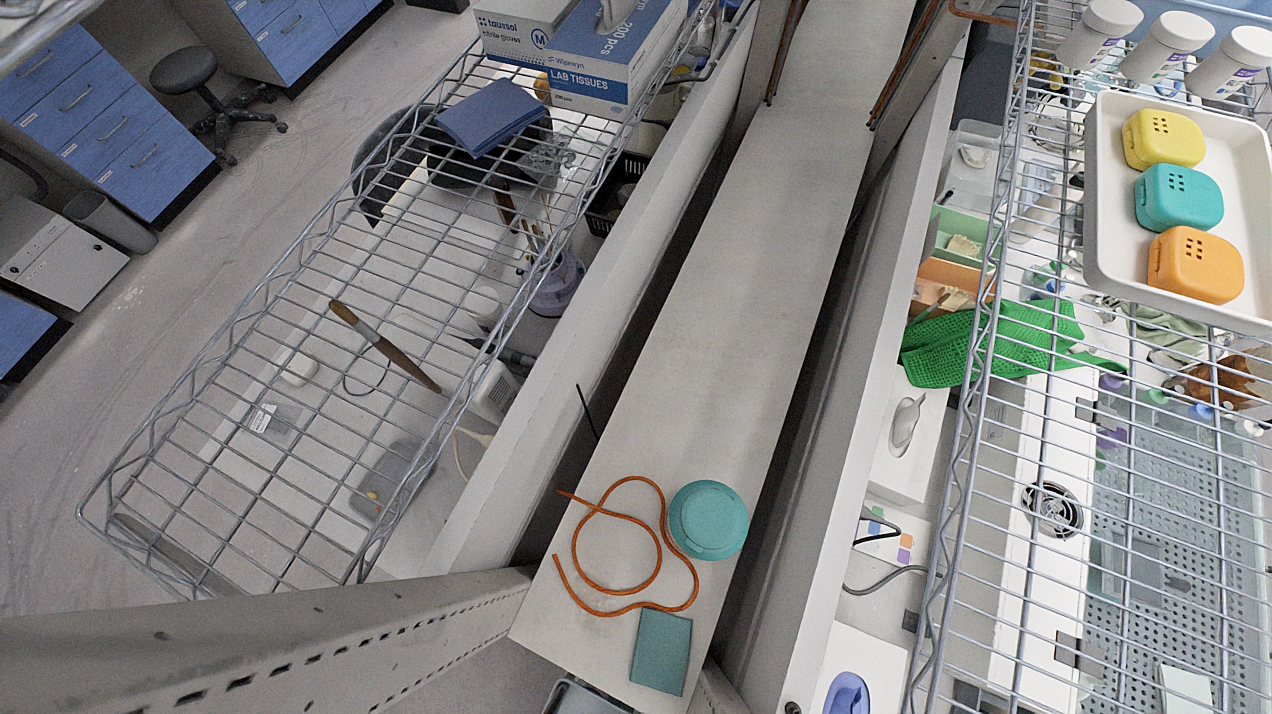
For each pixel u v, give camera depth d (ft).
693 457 2.581
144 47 7.449
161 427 5.955
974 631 1.823
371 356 2.999
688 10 2.103
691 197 3.711
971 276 2.773
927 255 2.418
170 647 0.565
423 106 1.928
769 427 2.620
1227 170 1.554
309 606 0.880
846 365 2.499
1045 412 1.276
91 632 0.516
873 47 3.933
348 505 2.603
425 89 8.483
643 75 1.795
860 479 1.908
